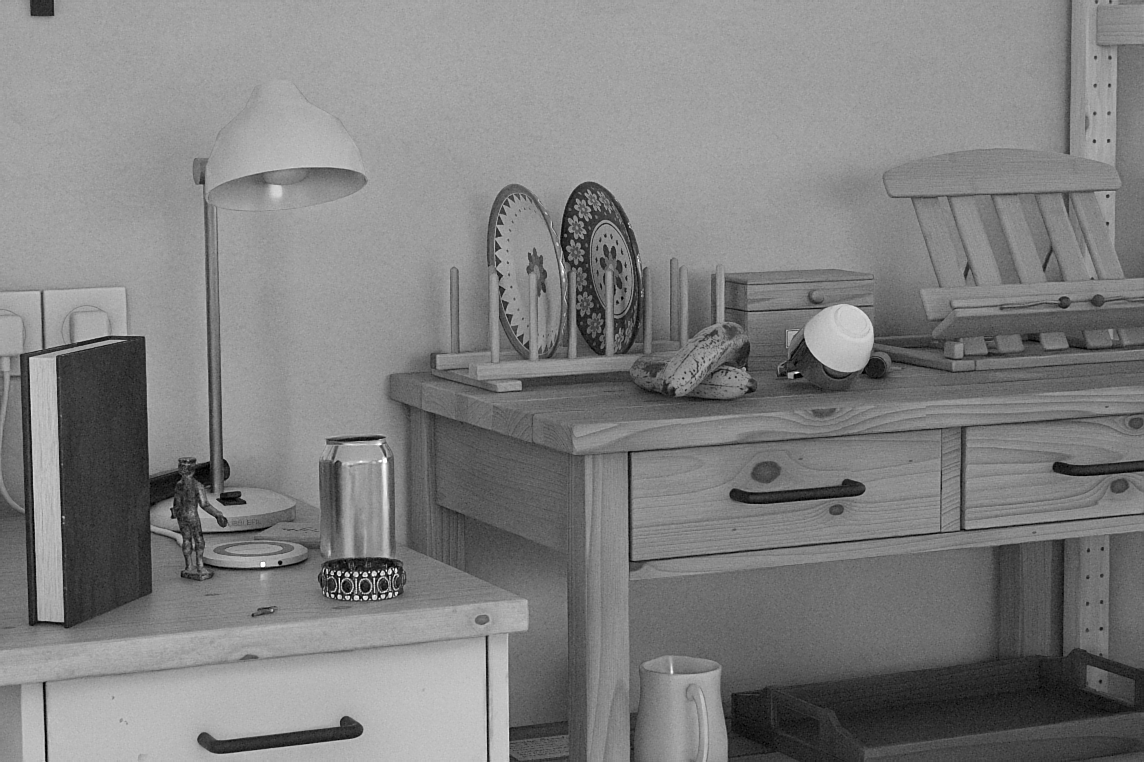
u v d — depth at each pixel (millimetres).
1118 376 2714
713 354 2500
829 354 2581
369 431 2809
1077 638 3164
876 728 2839
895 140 3041
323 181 2426
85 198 2657
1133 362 2838
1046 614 3116
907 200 3056
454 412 2634
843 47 3000
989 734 2676
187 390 2722
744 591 3020
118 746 2101
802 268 3008
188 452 2729
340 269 2777
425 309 2822
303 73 2738
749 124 2961
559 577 2921
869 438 2530
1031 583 3102
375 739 2193
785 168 2985
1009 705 2935
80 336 2635
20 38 2613
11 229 2629
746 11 2944
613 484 2424
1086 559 3155
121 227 2675
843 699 2906
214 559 2357
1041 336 2824
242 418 2749
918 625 3123
